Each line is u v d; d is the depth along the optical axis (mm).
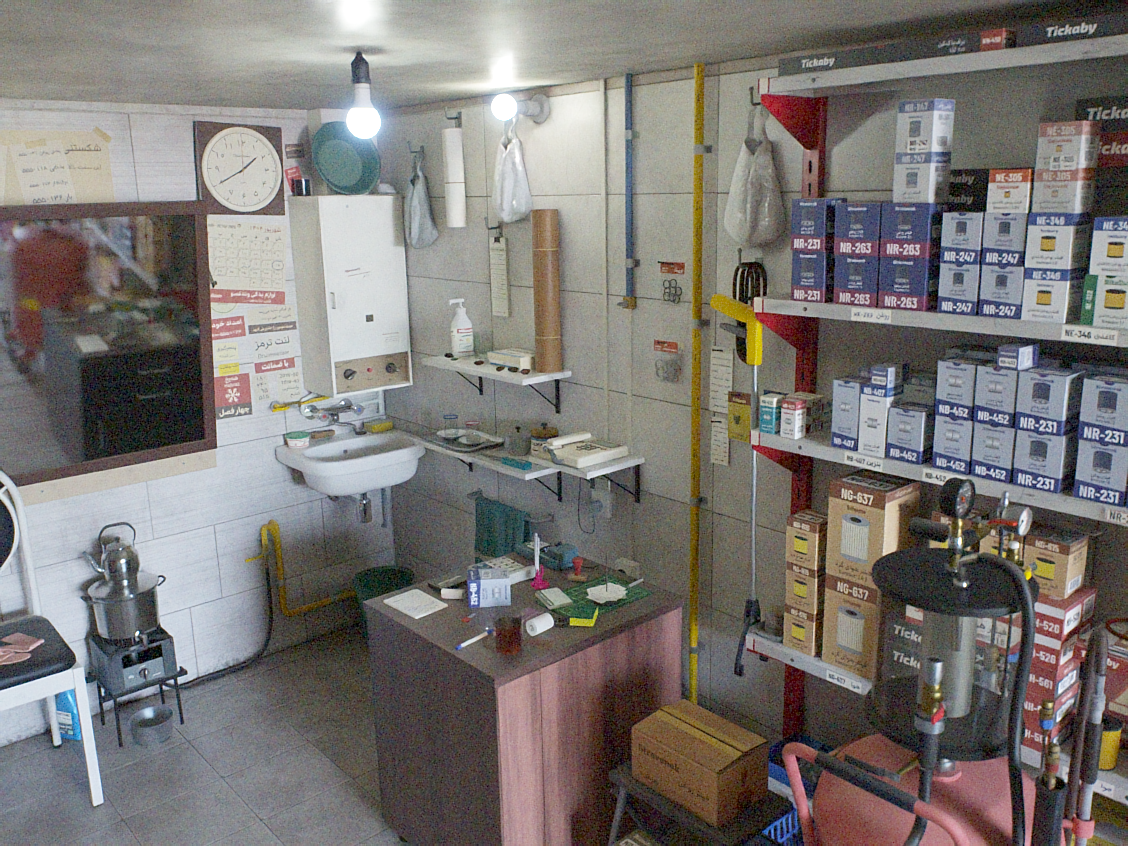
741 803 2093
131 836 2738
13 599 3152
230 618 3668
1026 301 1740
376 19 1724
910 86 2034
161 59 2162
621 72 2601
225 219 3410
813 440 2158
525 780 2254
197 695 3505
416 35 1910
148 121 3189
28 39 1854
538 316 2984
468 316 3420
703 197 2537
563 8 1658
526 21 1779
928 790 1457
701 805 2072
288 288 3608
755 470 2320
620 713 2443
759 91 2078
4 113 2916
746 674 2712
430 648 2325
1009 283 1756
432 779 2439
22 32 1775
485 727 2205
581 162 2857
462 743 2295
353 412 3759
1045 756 1406
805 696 2566
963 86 1979
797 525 2227
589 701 2358
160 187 3248
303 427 3741
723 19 1804
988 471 1845
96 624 3341
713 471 2676
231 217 3423
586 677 2337
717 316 2569
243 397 3559
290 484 3744
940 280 1852
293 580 3820
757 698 2696
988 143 1961
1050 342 1937
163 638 3235
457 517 3698
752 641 2363
